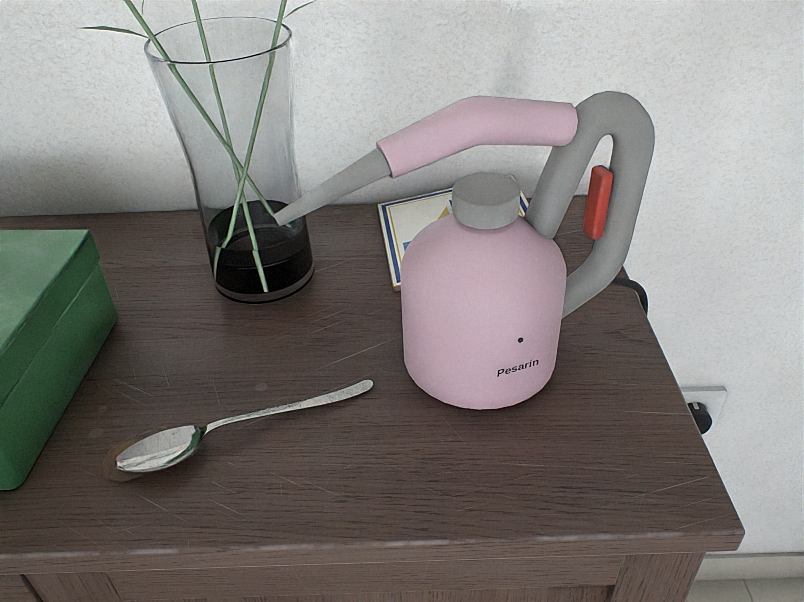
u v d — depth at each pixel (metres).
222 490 0.460
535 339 0.472
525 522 0.434
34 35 0.642
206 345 0.576
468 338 0.461
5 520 0.447
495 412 0.507
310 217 0.733
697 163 0.735
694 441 0.480
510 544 0.427
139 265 0.672
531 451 0.478
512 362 0.476
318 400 0.514
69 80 0.669
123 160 0.722
